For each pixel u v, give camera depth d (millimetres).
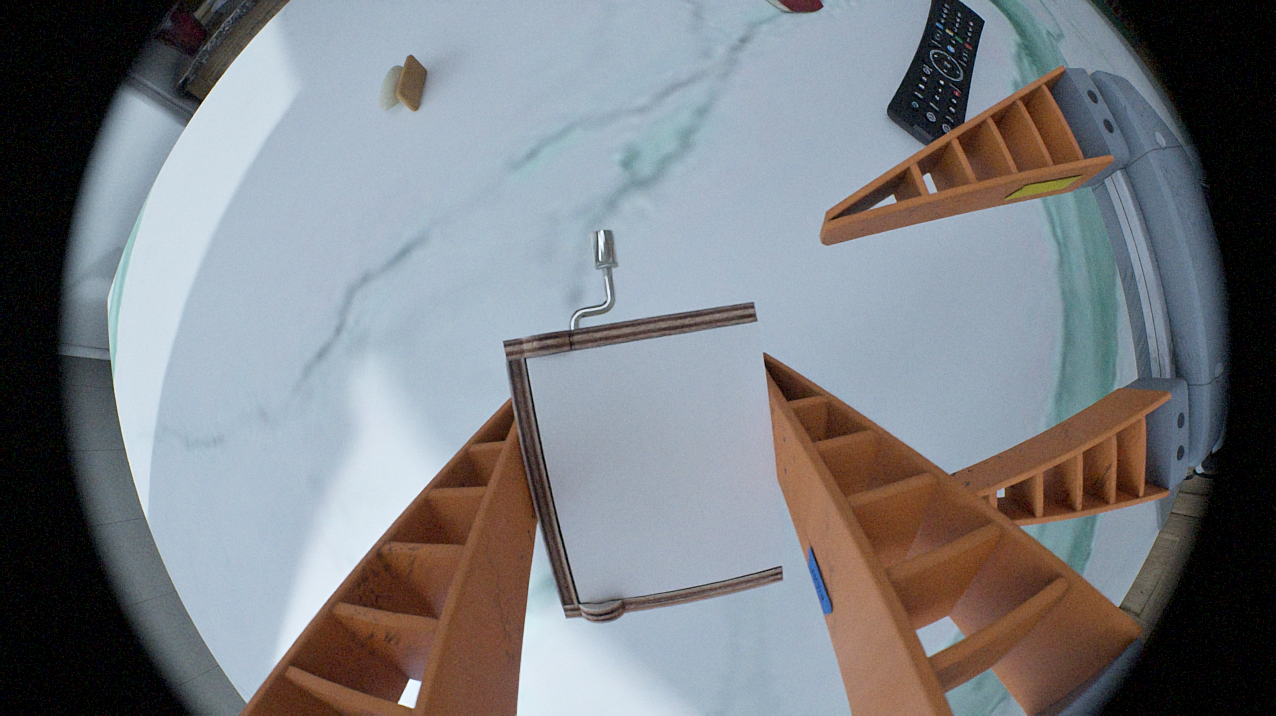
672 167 237
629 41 249
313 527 230
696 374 86
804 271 228
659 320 86
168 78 271
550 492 86
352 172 252
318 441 235
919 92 212
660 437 86
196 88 340
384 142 253
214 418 244
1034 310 216
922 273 223
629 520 86
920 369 219
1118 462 62
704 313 86
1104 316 209
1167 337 52
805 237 229
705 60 244
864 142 233
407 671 51
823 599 58
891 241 226
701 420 86
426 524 67
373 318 240
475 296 236
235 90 290
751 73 241
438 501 69
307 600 224
